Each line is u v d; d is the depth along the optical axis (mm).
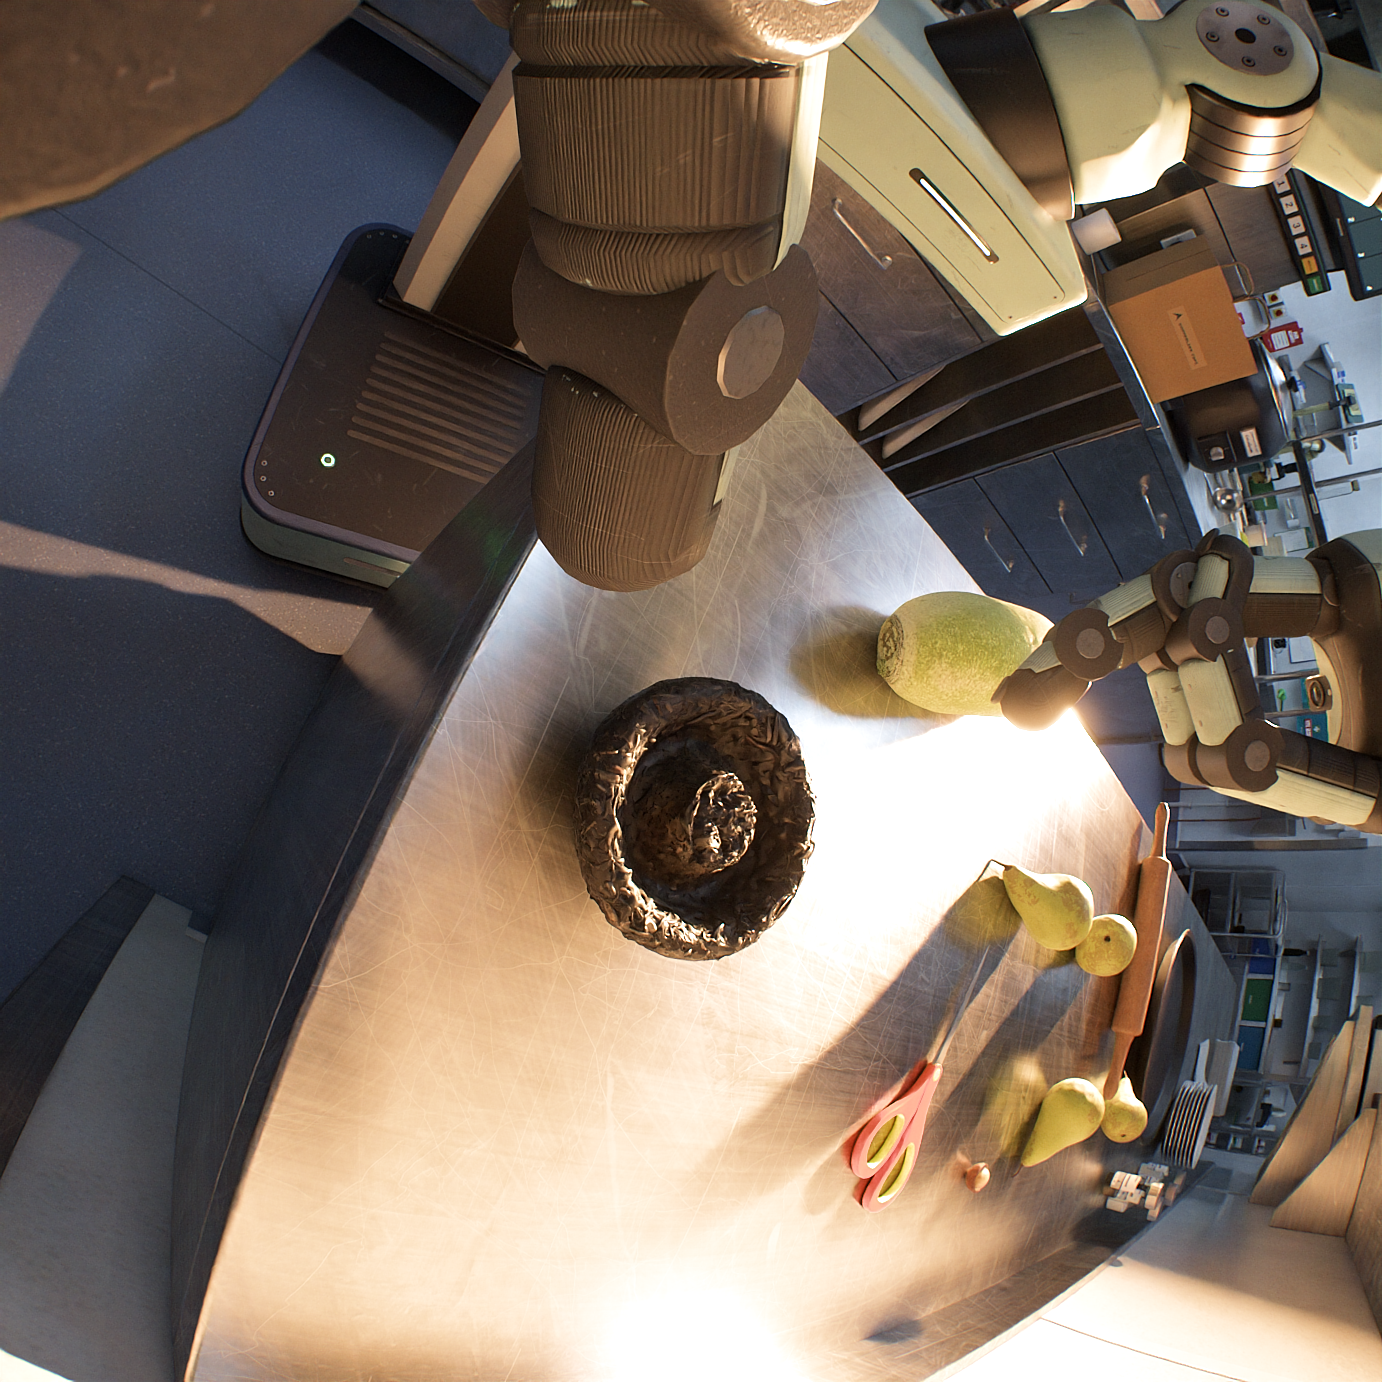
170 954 589
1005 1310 369
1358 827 144
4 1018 263
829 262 1184
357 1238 163
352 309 791
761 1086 279
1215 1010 1161
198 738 837
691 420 60
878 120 275
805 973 303
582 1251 212
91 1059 304
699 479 69
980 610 319
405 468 830
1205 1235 612
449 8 862
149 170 767
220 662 869
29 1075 234
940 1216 370
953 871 394
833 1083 309
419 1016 194
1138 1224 639
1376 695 141
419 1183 181
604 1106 229
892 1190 329
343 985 180
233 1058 225
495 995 211
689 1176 248
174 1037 418
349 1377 142
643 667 265
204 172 838
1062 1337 338
